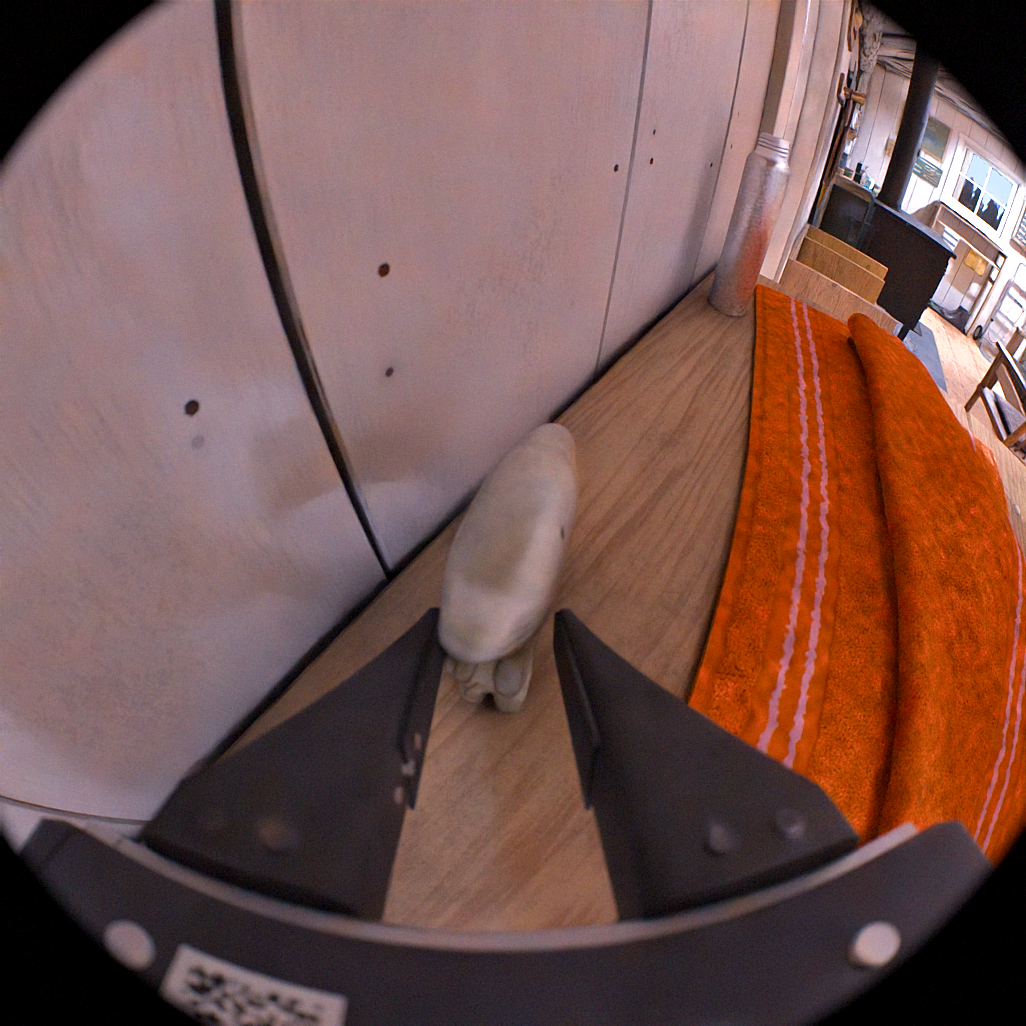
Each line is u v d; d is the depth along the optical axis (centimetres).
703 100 18.5
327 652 17.0
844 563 19.3
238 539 11.4
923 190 205.1
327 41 5.2
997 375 168.5
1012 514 21.9
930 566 16.8
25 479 5.1
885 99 168.7
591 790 6.6
